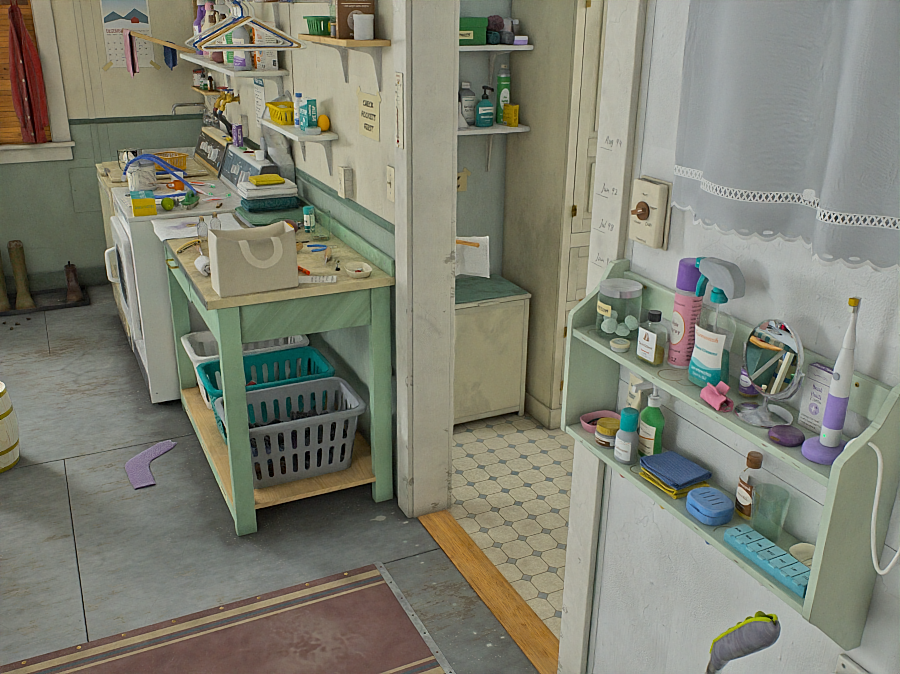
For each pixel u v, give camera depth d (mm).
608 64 1714
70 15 5124
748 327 1482
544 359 3835
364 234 3221
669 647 1858
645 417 1698
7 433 3440
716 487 1624
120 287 4264
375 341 3053
